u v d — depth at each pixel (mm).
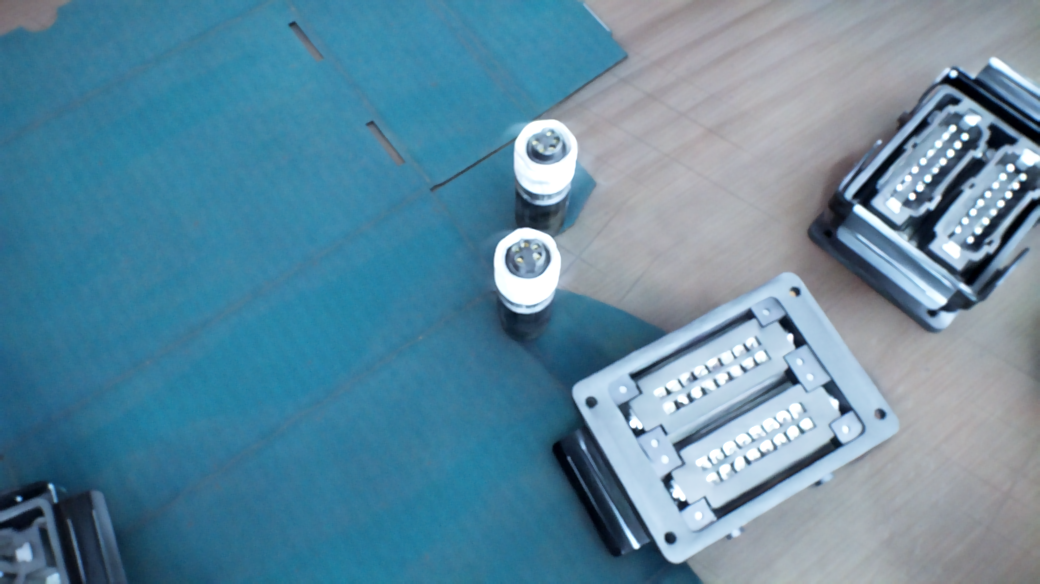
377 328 433
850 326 440
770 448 370
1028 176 446
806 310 389
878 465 413
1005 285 450
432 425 414
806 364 382
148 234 451
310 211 458
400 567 389
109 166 467
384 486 403
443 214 459
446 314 437
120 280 441
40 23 507
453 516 398
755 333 386
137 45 498
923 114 454
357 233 454
